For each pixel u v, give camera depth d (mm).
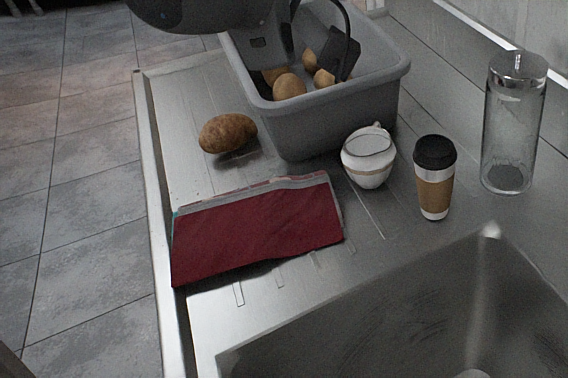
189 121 957
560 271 638
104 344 1683
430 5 1098
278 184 767
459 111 941
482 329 822
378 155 723
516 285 701
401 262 661
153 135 910
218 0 449
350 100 817
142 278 1891
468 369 867
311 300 622
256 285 645
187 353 567
